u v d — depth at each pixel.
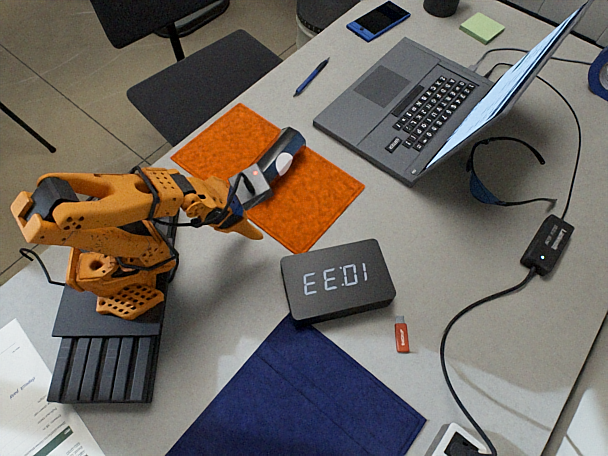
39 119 1.747
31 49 1.964
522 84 0.513
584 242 0.664
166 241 0.526
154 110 1.157
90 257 0.505
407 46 0.862
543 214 0.688
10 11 2.107
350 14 0.940
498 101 0.567
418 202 0.694
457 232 0.668
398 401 0.540
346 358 0.566
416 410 0.537
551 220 0.650
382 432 0.522
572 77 0.855
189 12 1.153
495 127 0.781
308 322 0.574
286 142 0.680
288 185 0.701
